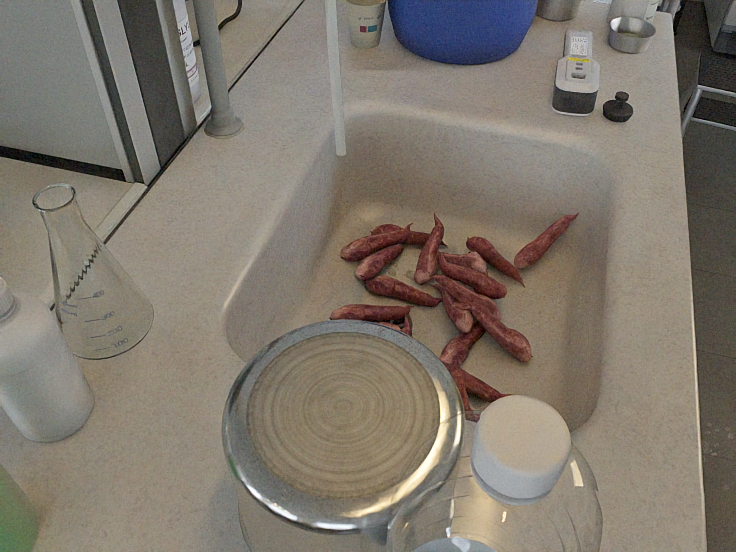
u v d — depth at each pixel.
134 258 0.795
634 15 1.181
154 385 0.671
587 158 0.974
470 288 1.039
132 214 0.849
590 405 0.707
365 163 1.093
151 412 0.649
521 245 1.104
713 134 2.563
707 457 1.608
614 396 0.666
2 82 0.836
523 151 1.008
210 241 0.817
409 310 0.988
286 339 0.533
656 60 1.143
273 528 0.459
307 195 0.945
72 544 0.558
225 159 0.931
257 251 0.812
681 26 3.197
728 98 2.748
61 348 0.578
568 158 0.993
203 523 0.573
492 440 0.244
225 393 0.665
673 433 0.639
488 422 0.249
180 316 0.732
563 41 1.184
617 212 0.864
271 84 1.070
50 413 0.594
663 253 0.812
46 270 0.779
